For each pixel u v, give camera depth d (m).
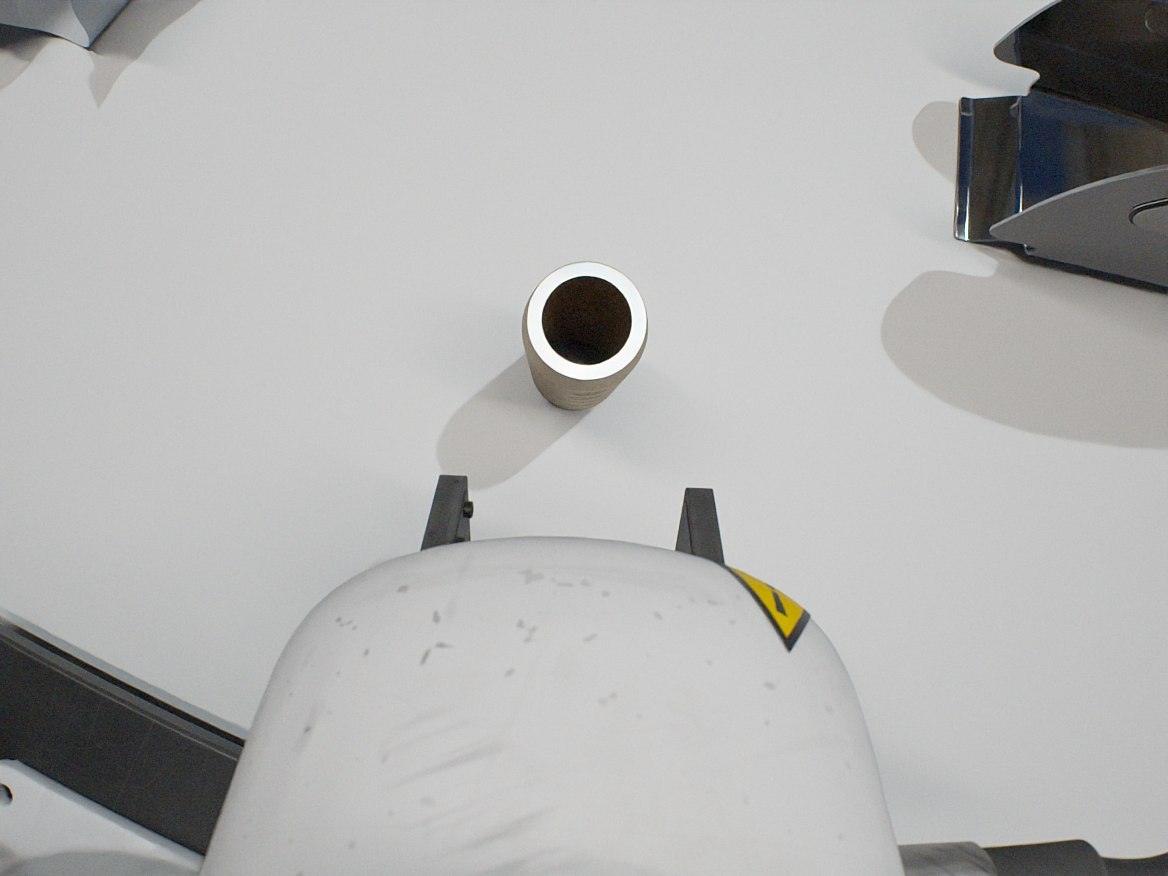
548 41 0.200
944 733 0.202
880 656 0.202
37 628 0.190
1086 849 0.079
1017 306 0.205
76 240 0.192
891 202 0.204
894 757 0.202
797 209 0.202
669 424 0.200
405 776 0.064
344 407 0.195
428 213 0.197
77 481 0.191
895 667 0.202
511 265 0.198
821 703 0.079
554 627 0.076
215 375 0.194
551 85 0.199
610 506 0.199
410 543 0.196
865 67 0.204
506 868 0.056
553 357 0.128
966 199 0.204
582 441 0.198
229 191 0.195
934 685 0.202
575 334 0.190
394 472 0.196
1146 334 0.208
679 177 0.201
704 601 0.083
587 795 0.062
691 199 0.201
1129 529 0.206
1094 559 0.206
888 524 0.202
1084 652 0.205
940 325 0.204
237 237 0.195
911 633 0.202
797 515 0.201
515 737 0.066
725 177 0.202
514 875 0.056
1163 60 0.168
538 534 0.198
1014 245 0.206
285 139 0.196
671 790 0.063
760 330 0.201
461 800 0.061
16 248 0.191
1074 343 0.206
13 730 0.164
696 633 0.078
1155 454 0.207
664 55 0.201
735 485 0.200
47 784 0.161
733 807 0.063
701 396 0.200
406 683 0.072
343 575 0.195
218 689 0.193
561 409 0.198
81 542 0.191
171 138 0.194
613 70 0.200
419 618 0.079
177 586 0.192
